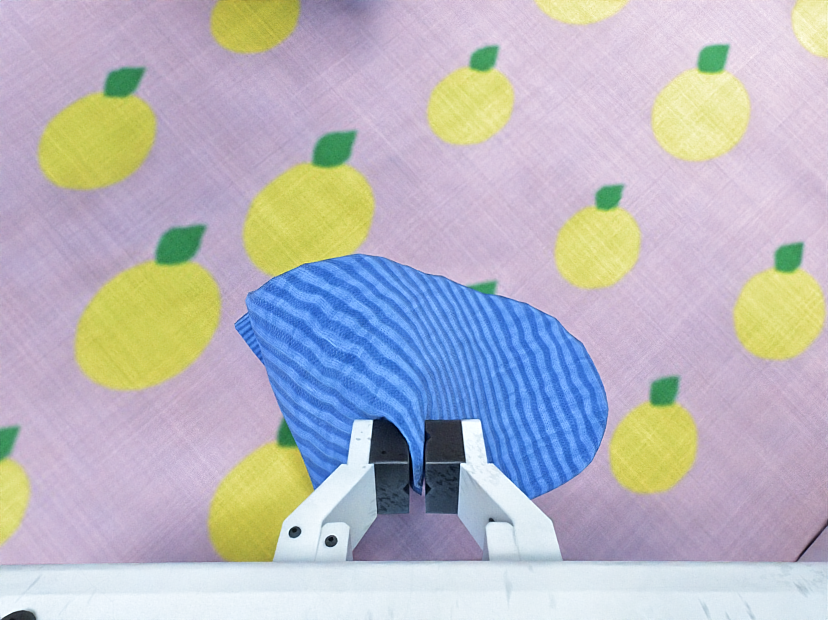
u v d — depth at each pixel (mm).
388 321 147
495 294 202
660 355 204
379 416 132
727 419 202
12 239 191
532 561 91
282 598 83
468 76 217
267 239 198
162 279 193
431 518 187
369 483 121
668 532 193
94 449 181
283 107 208
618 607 82
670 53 226
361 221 203
